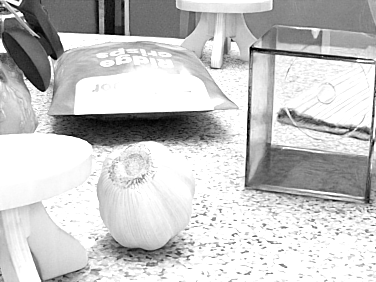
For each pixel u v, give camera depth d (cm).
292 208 43.3
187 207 37.0
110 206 36.6
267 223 41.4
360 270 36.5
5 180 29.8
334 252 38.2
